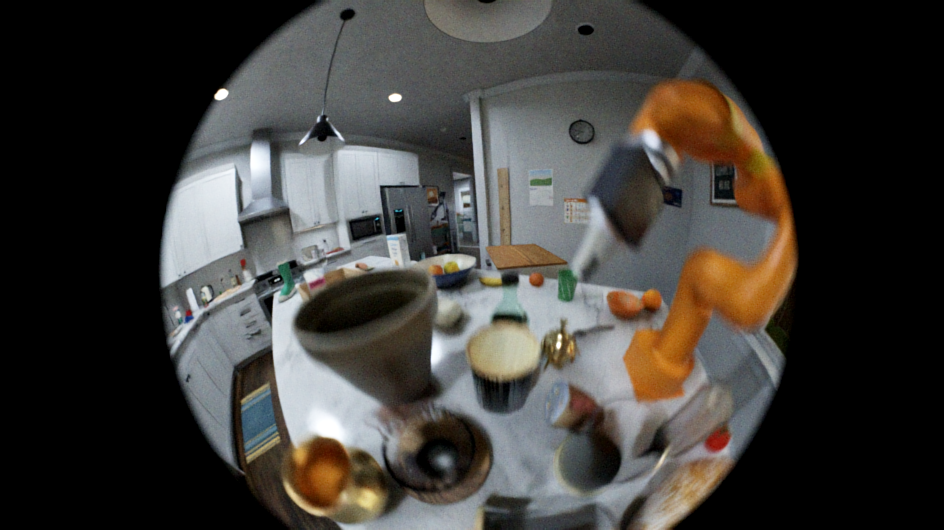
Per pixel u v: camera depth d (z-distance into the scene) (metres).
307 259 1.792
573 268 0.190
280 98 0.555
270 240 1.465
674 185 1.093
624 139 1.221
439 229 4.310
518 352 0.228
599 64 0.803
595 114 1.256
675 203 1.155
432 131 2.853
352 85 0.997
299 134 1.353
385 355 0.168
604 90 1.049
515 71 1.221
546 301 0.589
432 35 0.633
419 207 3.093
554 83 1.278
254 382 0.741
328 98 1.018
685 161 0.899
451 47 0.824
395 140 2.920
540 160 1.815
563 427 0.185
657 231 1.389
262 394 0.680
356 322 0.321
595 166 1.529
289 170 1.326
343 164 1.845
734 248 0.483
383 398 0.221
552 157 1.731
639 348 0.251
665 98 0.058
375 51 0.648
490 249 1.903
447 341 0.438
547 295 0.628
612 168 0.133
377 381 0.187
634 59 0.513
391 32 0.486
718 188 0.564
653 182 0.125
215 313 0.563
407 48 0.733
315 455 0.090
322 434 0.106
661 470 0.071
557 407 0.201
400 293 0.359
